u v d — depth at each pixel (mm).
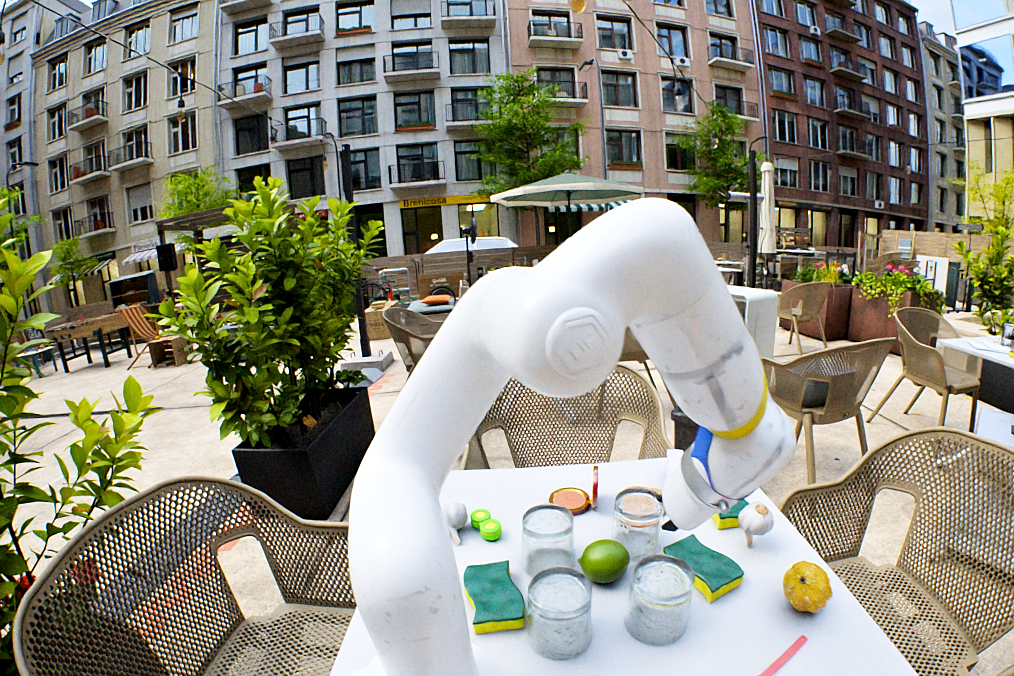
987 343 1416
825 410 1566
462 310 338
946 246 7809
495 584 518
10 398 562
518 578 559
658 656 408
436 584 249
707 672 375
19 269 489
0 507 474
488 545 634
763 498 675
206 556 726
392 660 260
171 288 6547
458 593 272
